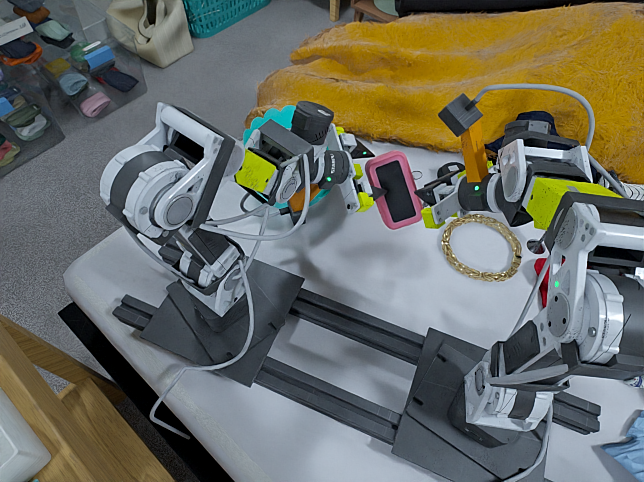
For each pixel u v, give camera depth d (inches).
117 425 37.97
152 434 46.24
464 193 24.08
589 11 37.67
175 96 76.39
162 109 16.49
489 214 34.39
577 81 34.67
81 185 65.03
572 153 19.87
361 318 27.73
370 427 24.16
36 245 59.13
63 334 52.23
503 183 20.49
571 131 34.01
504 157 20.98
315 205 34.73
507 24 41.82
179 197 15.70
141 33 82.72
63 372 37.00
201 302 25.16
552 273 14.64
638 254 13.75
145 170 15.17
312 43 43.79
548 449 25.11
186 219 16.76
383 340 26.94
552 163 18.79
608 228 12.50
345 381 27.12
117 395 46.43
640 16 35.16
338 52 40.23
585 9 38.09
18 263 57.55
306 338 28.63
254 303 27.59
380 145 38.50
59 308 54.08
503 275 31.39
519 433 23.53
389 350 27.56
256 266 29.48
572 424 25.24
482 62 40.05
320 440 25.25
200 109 74.59
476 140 22.33
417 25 41.65
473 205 23.43
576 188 16.31
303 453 24.86
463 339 28.70
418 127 37.77
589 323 12.88
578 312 13.00
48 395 23.34
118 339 28.97
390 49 39.67
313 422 25.78
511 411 19.05
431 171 36.83
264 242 32.73
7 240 59.52
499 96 36.40
